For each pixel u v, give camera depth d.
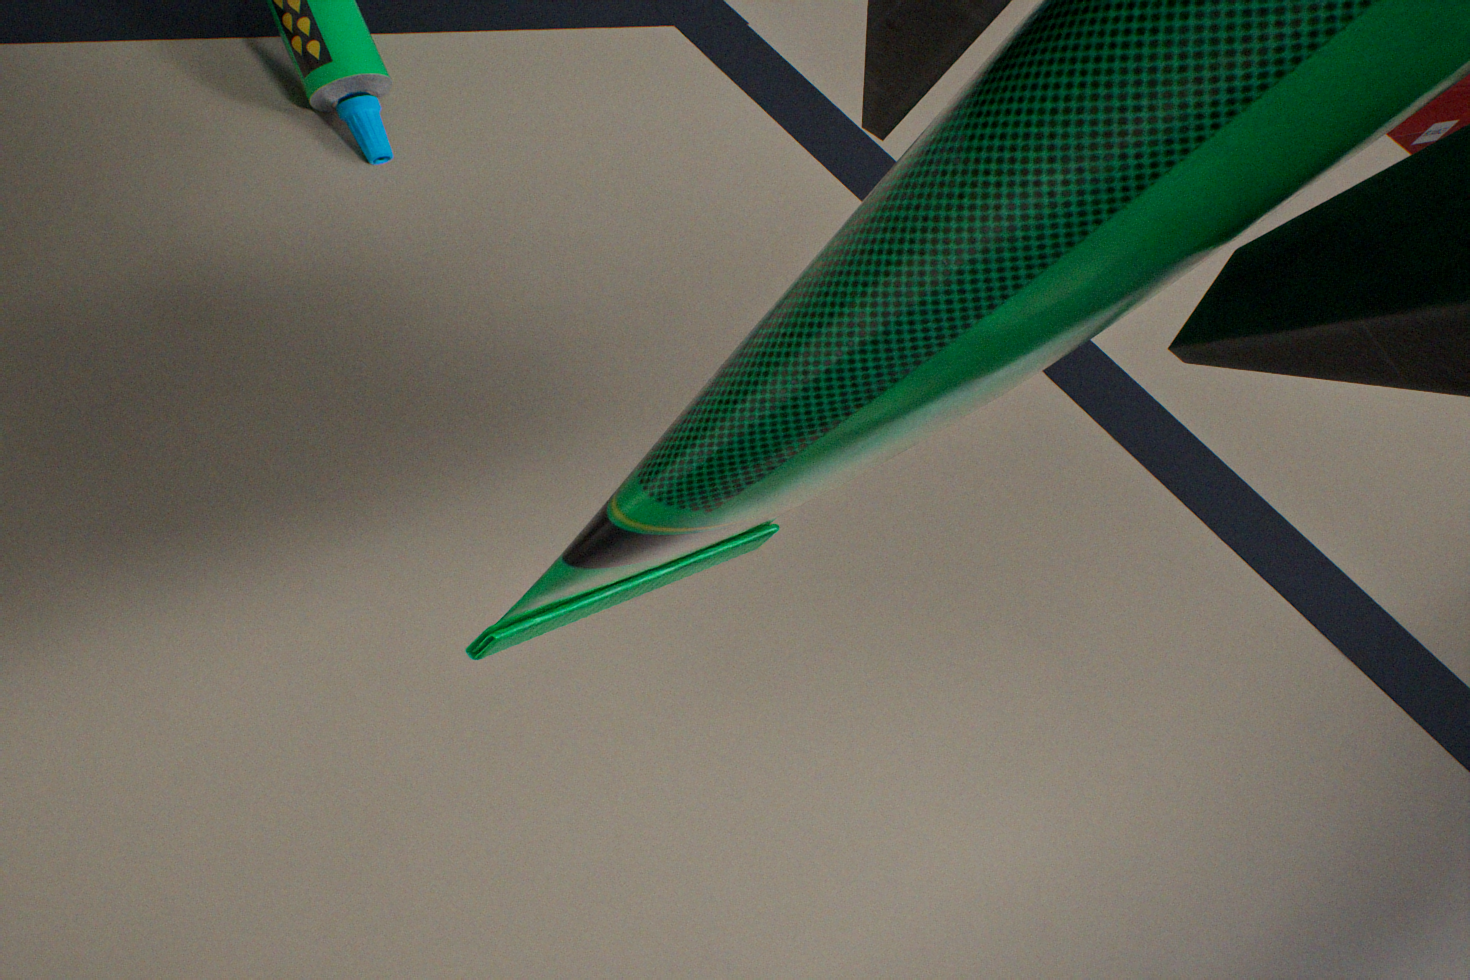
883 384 0.106
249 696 0.311
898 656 0.401
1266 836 0.415
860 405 0.108
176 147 0.414
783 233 0.516
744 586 0.394
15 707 0.288
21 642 0.297
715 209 0.508
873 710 0.384
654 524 0.118
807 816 0.352
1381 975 0.398
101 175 0.394
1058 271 0.098
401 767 0.315
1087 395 0.530
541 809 0.322
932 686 0.399
